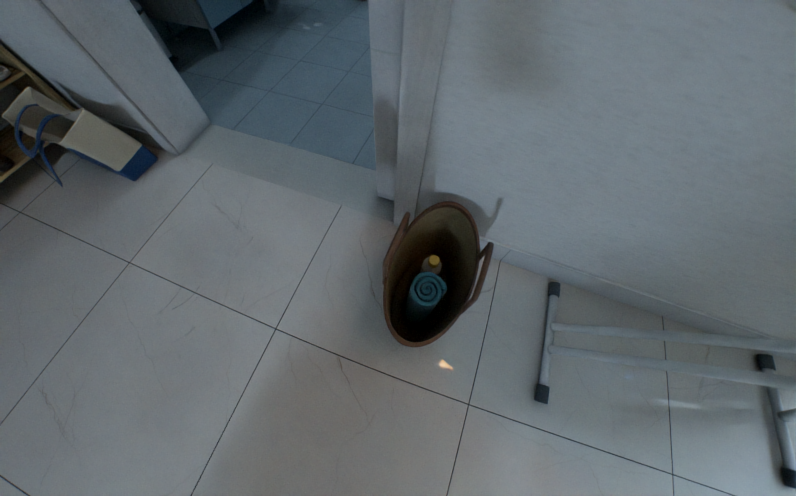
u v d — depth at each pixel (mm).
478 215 739
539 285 860
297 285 823
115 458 597
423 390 711
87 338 715
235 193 964
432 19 359
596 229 619
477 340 776
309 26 1535
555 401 709
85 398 649
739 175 392
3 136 936
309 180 1004
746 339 476
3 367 665
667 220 519
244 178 997
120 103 834
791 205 398
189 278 813
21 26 665
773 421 698
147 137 992
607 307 837
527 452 653
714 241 518
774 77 284
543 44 347
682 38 288
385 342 762
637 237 591
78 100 937
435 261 700
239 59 1354
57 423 619
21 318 726
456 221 699
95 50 682
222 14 1270
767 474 640
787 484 619
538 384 708
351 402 689
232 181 988
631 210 533
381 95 601
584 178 511
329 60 1372
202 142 1073
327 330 769
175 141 999
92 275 798
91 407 641
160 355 709
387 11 443
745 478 635
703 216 479
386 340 765
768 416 704
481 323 798
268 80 1276
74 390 655
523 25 337
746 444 671
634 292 770
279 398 683
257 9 1622
